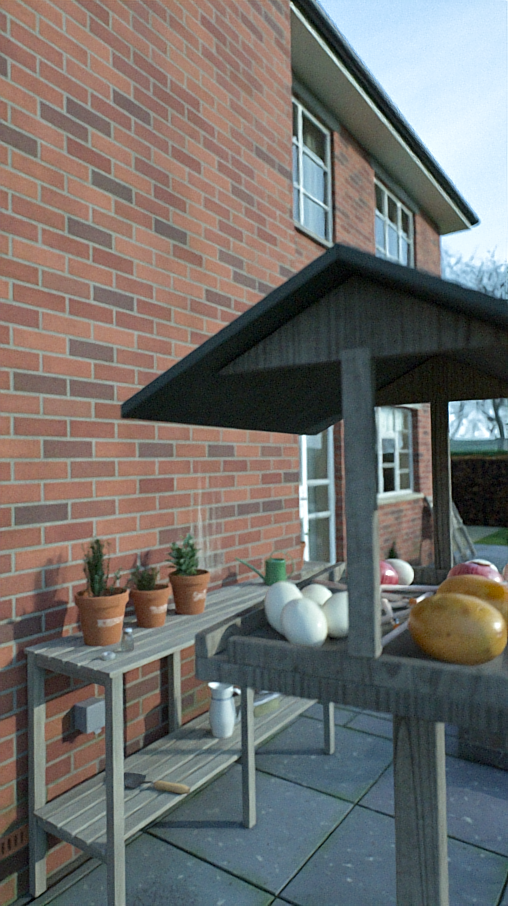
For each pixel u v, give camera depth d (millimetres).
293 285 450
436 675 436
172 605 2457
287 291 452
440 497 825
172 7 2631
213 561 2759
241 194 3037
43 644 1950
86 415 2166
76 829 1780
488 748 2640
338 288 474
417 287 413
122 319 2328
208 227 2801
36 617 1968
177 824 2245
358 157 6259
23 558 1934
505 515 11635
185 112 2685
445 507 822
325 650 480
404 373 853
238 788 2486
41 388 2010
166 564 2495
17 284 1945
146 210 2457
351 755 2750
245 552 2975
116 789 1679
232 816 2290
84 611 1910
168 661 2458
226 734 2354
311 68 5109
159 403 536
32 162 2007
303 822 2243
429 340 441
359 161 6278
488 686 420
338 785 2498
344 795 2422
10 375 1915
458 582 571
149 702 2389
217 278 2848
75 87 2168
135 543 2351
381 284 466
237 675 513
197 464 2683
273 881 1930
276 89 3358
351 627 464
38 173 2025
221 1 2941
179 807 2356
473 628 474
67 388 2099
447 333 435
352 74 5316
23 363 1955
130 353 2358
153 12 2528
